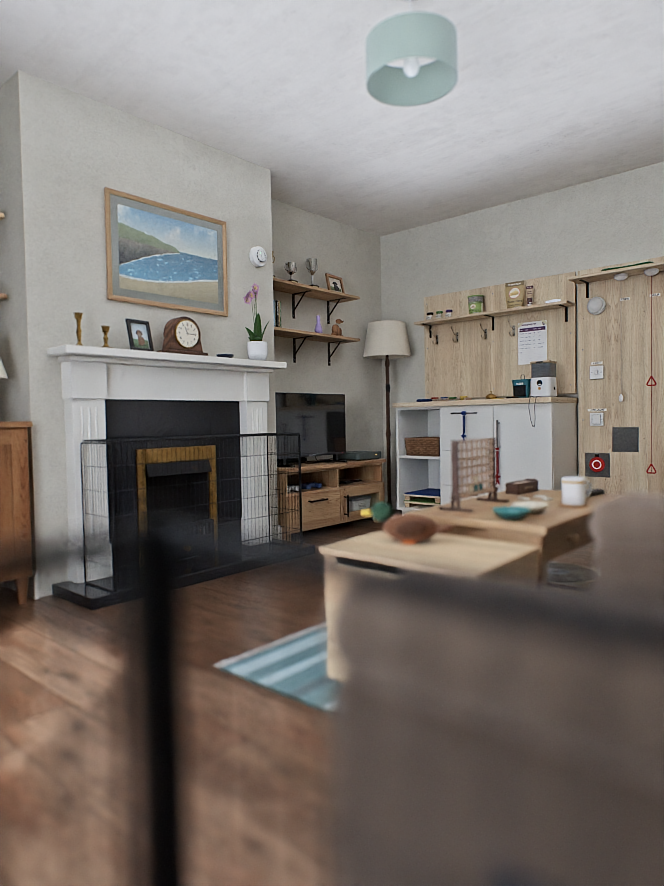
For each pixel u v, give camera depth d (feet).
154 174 10.496
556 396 14.078
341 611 1.748
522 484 8.410
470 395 15.345
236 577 10.089
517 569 5.415
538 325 14.120
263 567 1.347
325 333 15.515
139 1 7.438
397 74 7.842
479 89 9.576
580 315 13.492
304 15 7.751
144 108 9.968
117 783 1.556
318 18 7.814
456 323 15.527
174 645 1.590
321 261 15.377
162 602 1.592
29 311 8.967
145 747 1.585
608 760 1.276
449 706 1.524
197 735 5.020
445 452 14.340
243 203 11.979
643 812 1.226
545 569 6.086
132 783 4.367
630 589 3.373
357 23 7.926
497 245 14.889
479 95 9.755
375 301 17.055
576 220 13.630
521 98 9.870
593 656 0.895
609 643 0.869
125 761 1.569
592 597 0.891
